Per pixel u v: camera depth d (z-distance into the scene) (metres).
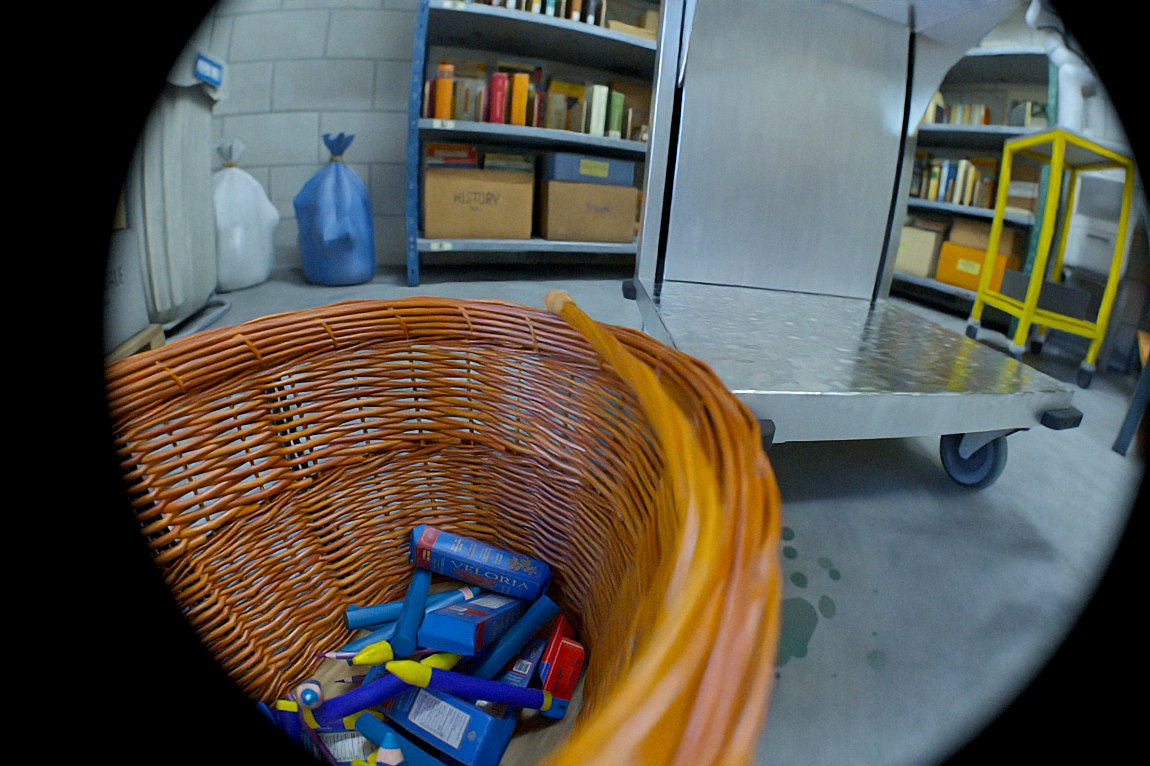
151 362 0.141
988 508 0.466
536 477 0.302
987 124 1.741
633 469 0.243
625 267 2.122
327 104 1.341
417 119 1.183
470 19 1.197
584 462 0.275
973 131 1.586
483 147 1.700
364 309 0.262
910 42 0.641
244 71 1.117
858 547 0.414
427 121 1.202
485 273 1.669
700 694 0.061
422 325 0.282
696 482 0.102
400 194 1.606
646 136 1.685
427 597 0.265
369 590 0.261
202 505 0.163
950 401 0.353
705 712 0.057
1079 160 0.997
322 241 1.152
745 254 0.749
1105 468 0.531
